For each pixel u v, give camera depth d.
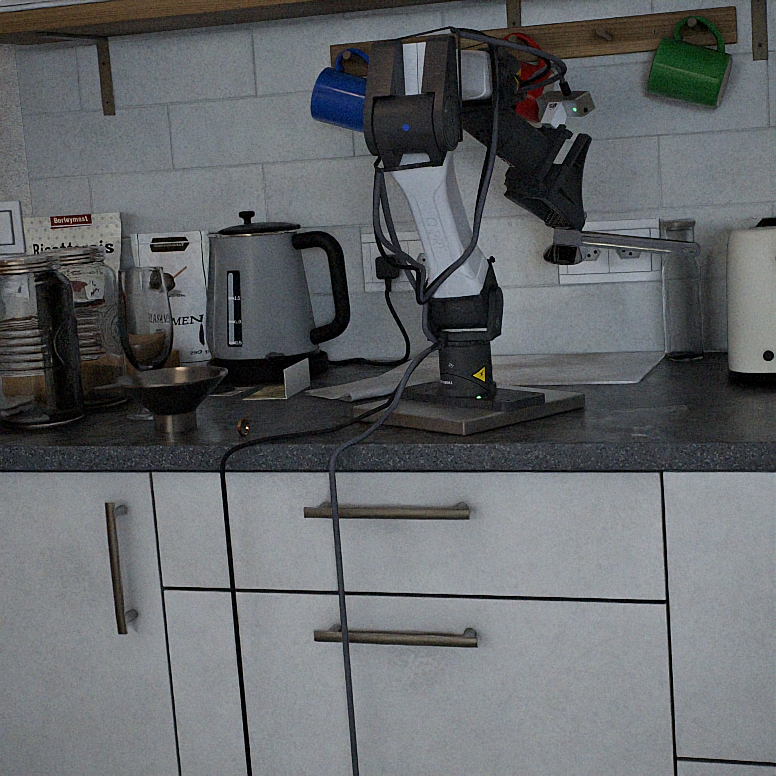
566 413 1.801
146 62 2.394
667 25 2.123
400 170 1.677
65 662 1.898
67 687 1.903
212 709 1.843
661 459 1.602
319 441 1.740
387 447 1.697
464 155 2.258
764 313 1.870
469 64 1.785
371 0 2.116
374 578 1.746
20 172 2.506
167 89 2.390
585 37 2.161
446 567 1.715
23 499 1.877
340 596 1.709
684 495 1.616
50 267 1.951
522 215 2.246
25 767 1.944
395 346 2.343
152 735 1.876
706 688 1.644
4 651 1.924
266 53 2.329
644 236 2.184
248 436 1.803
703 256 2.173
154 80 2.395
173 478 1.806
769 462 1.567
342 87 2.214
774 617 1.607
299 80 2.319
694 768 1.663
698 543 1.620
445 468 1.680
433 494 1.705
